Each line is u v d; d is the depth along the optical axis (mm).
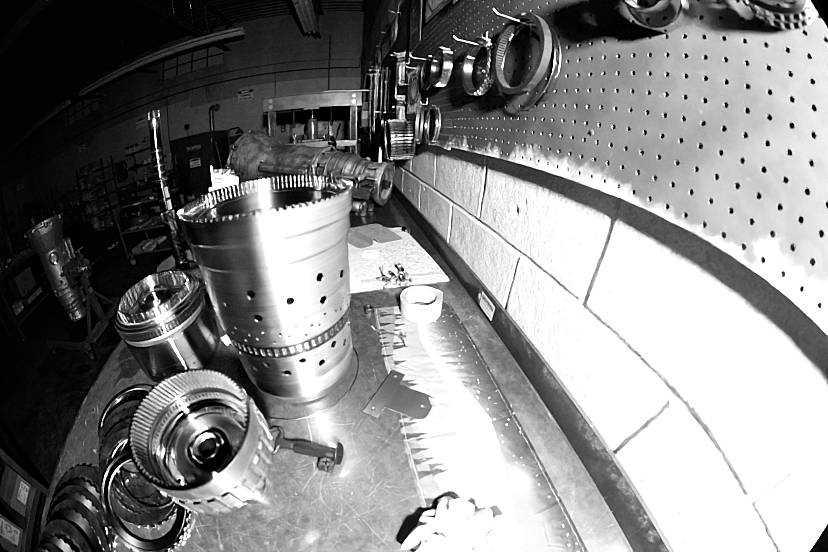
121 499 178
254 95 4286
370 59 2979
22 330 1050
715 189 144
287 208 283
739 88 79
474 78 576
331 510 296
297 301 353
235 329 355
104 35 1374
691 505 131
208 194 390
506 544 243
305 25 2845
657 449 219
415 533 247
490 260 696
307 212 303
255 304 328
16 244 1731
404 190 1611
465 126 676
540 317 506
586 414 366
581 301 399
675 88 152
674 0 89
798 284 62
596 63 244
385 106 1653
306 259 337
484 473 357
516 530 244
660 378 243
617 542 201
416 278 887
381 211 1538
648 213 257
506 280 625
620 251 311
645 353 269
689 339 204
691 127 152
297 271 335
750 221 122
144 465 151
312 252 335
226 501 176
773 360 90
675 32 115
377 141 2663
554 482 327
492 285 693
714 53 86
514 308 599
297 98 1966
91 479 175
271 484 316
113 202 4214
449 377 542
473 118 624
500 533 245
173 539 174
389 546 254
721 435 132
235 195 447
